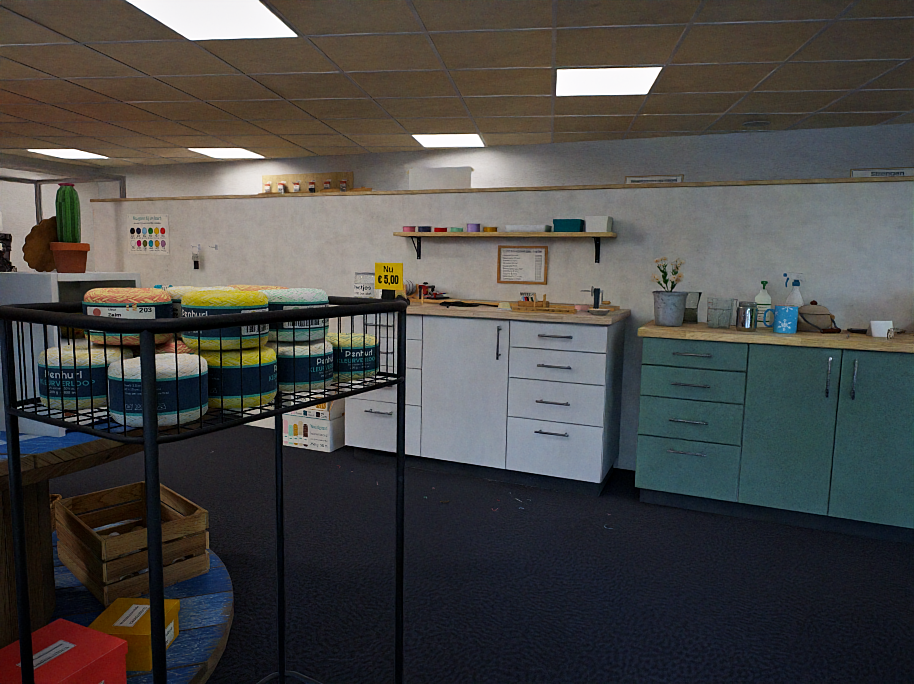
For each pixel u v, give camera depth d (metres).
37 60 3.782
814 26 3.016
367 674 1.801
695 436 2.959
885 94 4.160
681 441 2.985
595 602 2.208
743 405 2.865
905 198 3.010
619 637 2.003
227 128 5.670
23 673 1.068
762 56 3.459
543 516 2.950
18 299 1.347
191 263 4.756
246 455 3.774
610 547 2.640
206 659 1.763
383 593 2.240
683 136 5.608
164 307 1.063
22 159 7.524
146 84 4.266
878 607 2.211
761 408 2.838
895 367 2.626
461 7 2.872
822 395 2.739
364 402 3.618
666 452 3.017
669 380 2.979
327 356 1.166
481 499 3.146
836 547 2.681
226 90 4.379
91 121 5.473
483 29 3.138
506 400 3.283
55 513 2.296
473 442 3.379
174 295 1.130
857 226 3.096
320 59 3.659
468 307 3.455
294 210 4.353
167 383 0.893
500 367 3.277
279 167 7.291
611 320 3.006
